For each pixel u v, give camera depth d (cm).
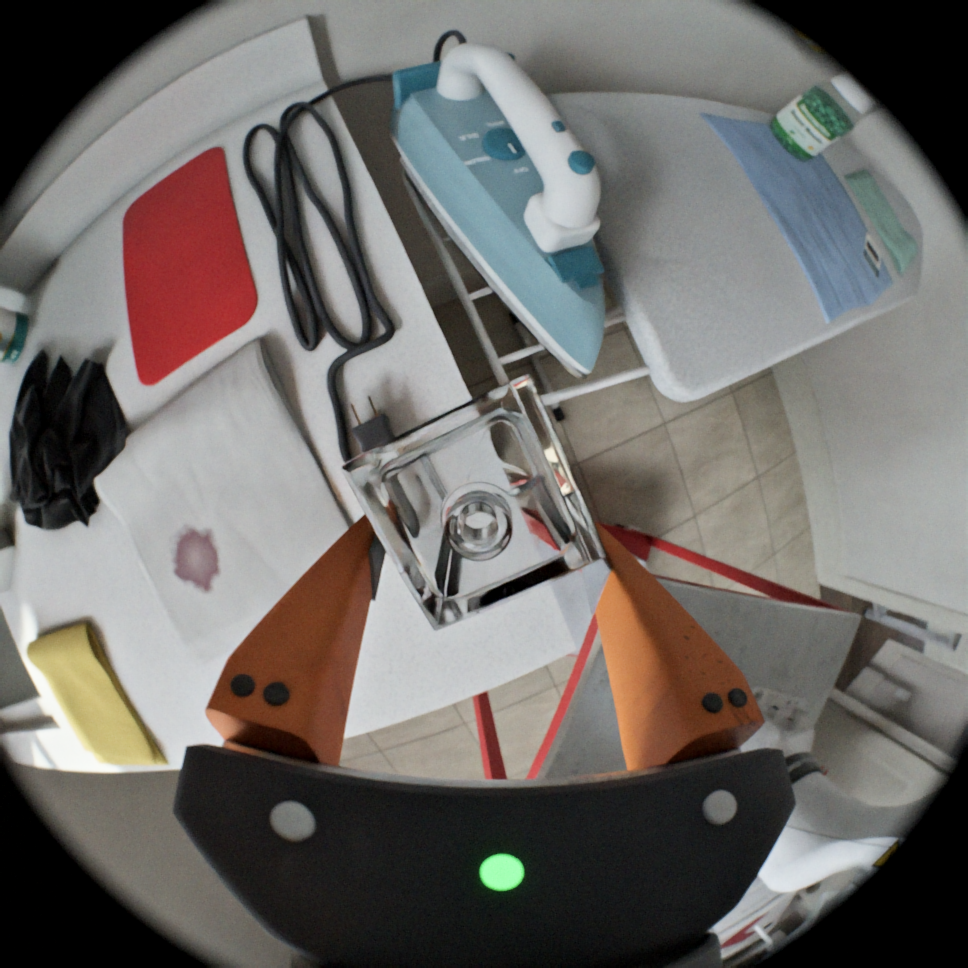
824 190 32.0
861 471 100.1
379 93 31.4
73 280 23.3
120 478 23.9
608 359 121.9
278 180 24.8
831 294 32.4
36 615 24.8
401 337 27.7
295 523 27.3
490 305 117.4
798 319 32.1
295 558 27.4
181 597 26.6
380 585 28.7
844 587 120.0
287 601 7.4
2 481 23.3
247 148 24.3
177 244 24.8
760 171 30.7
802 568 136.0
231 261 25.7
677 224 30.2
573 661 127.2
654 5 18.7
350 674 8.0
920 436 68.7
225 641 27.4
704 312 30.9
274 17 13.3
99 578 26.0
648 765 6.4
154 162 22.3
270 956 47.0
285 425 26.6
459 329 117.0
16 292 19.7
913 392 67.0
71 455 24.4
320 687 6.0
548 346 31.0
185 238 24.9
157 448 24.3
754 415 128.6
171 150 22.5
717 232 30.7
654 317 30.5
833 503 118.1
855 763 91.1
